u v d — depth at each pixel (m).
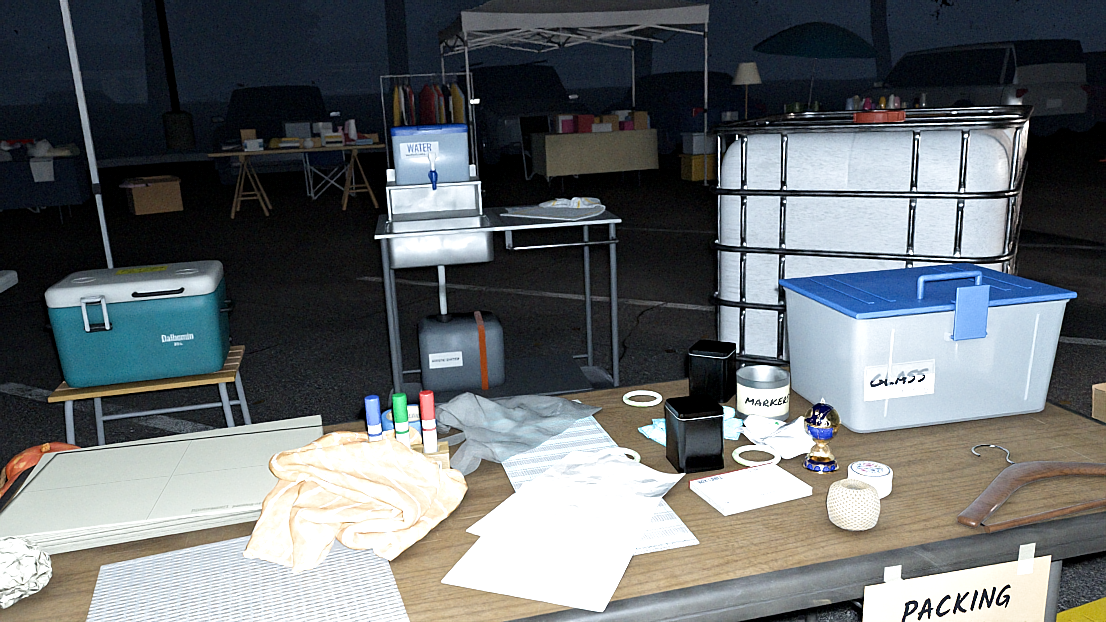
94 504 1.280
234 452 1.446
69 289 2.917
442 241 3.199
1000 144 2.805
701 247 7.302
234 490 1.304
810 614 1.955
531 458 1.443
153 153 17.833
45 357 4.904
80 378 2.990
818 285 1.617
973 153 2.778
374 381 4.220
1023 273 5.836
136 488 1.328
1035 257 6.311
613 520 1.220
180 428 3.722
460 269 6.845
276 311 5.737
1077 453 1.380
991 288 1.536
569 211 3.479
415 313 5.514
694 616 1.045
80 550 1.219
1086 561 2.416
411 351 4.691
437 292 6.077
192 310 3.020
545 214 3.425
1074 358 4.093
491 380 3.493
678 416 1.350
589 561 1.118
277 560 1.143
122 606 1.076
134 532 1.232
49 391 4.302
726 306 3.313
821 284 1.619
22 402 4.157
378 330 5.149
